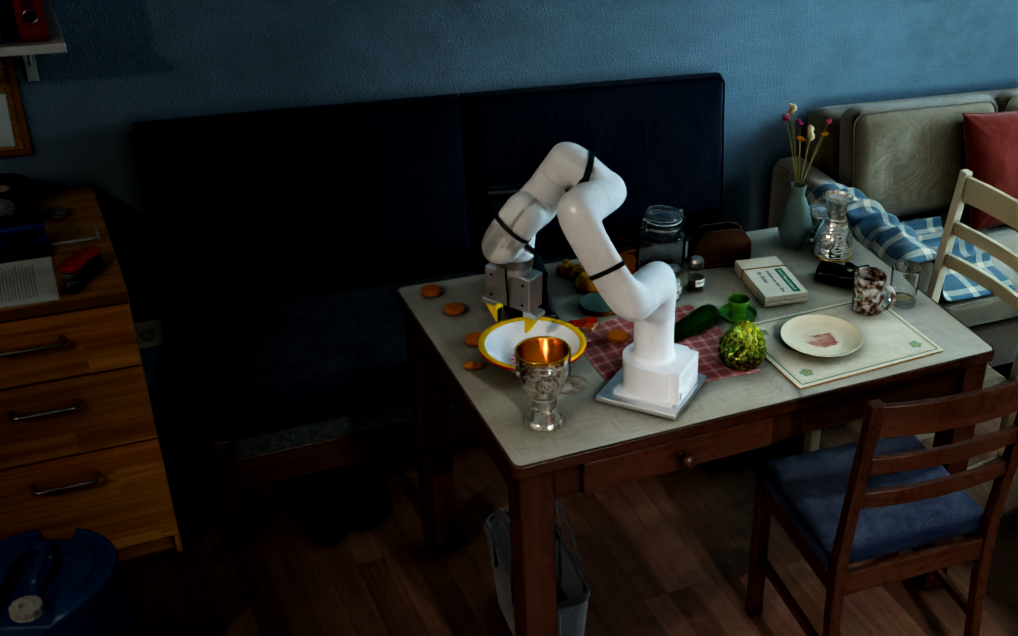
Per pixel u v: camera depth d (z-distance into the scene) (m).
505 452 2.401
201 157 3.069
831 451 3.046
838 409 2.824
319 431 3.089
